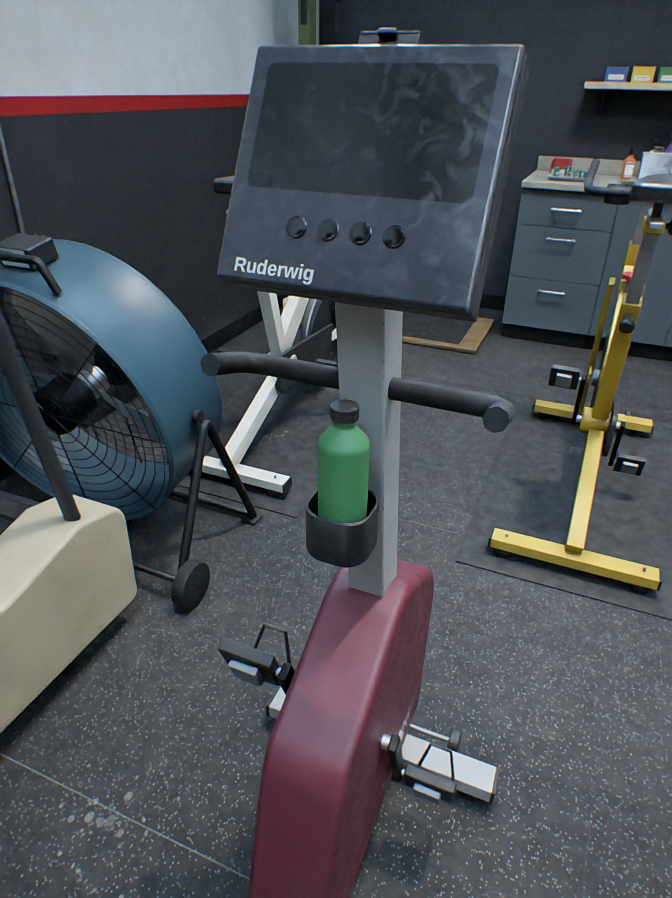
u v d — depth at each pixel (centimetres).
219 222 332.6
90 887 116.5
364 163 58.9
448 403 72.4
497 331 388.9
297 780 86.3
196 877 118.3
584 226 330.5
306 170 60.9
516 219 395.3
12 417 210.1
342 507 73.8
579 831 126.8
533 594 186.7
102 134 245.4
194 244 316.2
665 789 134.8
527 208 337.3
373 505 79.5
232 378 320.2
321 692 90.6
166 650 166.0
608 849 123.9
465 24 357.1
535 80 356.5
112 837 124.4
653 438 271.0
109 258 166.8
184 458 177.0
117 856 121.3
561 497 230.6
